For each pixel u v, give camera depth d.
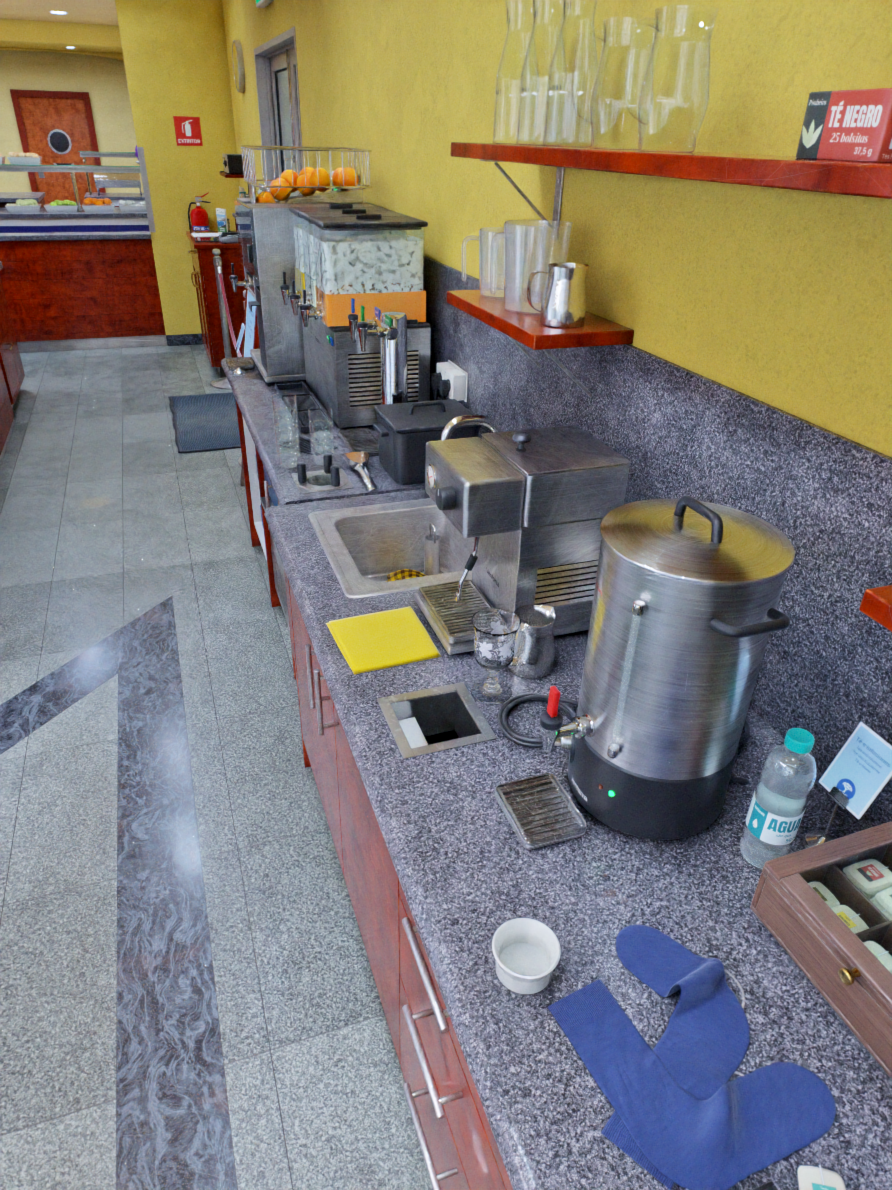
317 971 1.912
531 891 1.038
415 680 1.432
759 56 1.158
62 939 1.971
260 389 3.003
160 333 7.229
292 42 4.327
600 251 1.637
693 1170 0.755
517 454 1.425
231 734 2.651
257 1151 1.573
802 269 1.143
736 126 1.223
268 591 3.475
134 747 2.585
